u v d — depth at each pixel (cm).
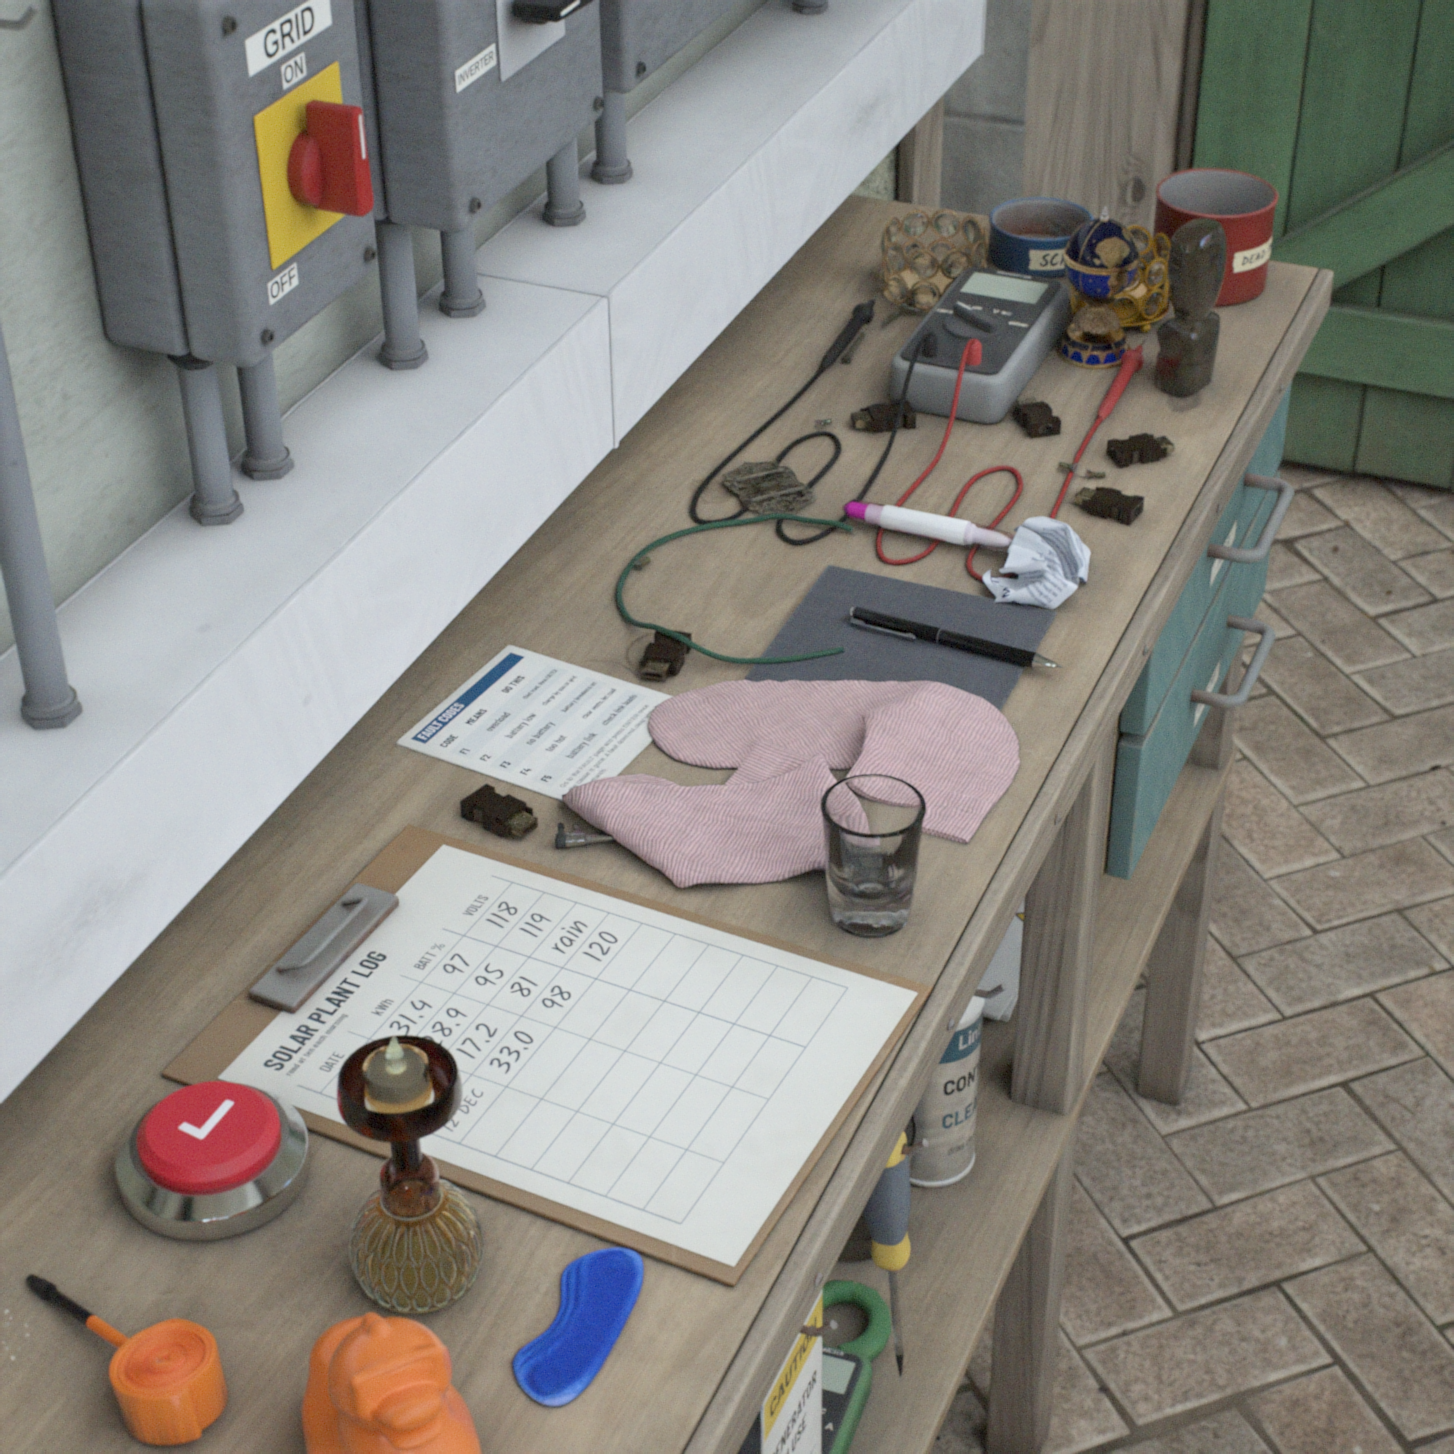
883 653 158.6
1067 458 179.1
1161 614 165.3
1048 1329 205.5
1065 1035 187.4
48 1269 118.0
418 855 142.4
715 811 144.6
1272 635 197.5
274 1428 110.4
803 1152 123.1
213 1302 116.2
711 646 160.0
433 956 135.3
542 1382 112.0
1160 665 176.3
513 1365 112.9
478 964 134.7
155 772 112.3
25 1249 119.0
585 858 142.6
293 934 137.5
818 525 171.9
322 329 137.4
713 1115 125.3
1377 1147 245.6
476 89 126.2
